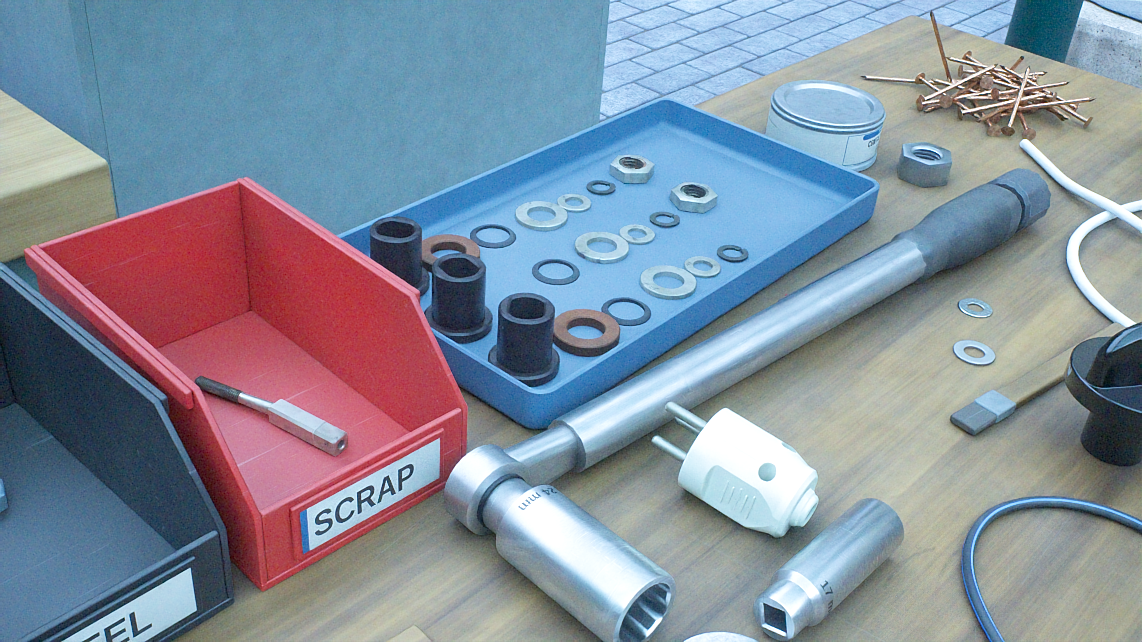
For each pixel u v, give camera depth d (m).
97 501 0.480
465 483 0.469
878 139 0.780
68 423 0.489
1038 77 0.931
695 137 0.792
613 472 0.521
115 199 0.963
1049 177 0.791
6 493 0.480
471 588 0.460
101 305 0.467
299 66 1.040
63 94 0.928
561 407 0.538
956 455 0.546
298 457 0.509
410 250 0.601
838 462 0.536
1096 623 0.467
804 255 0.669
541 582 0.444
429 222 0.670
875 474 0.531
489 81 1.224
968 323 0.638
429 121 1.185
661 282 0.644
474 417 0.545
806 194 0.739
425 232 0.668
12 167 0.709
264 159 1.055
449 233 0.671
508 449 0.484
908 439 0.553
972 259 0.684
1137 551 0.502
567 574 0.433
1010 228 0.694
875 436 0.553
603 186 0.730
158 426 0.425
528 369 0.558
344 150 1.119
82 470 0.494
